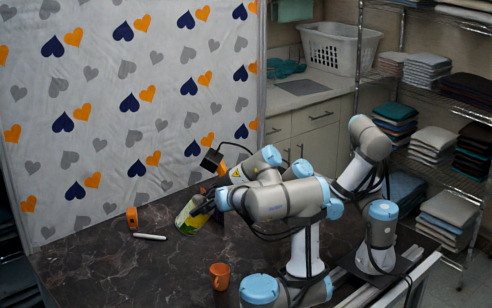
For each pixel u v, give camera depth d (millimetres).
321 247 1610
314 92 2506
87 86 1536
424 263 1510
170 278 1472
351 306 1289
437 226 2477
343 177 1318
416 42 2663
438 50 2558
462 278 2338
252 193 1002
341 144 2804
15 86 1360
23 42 1328
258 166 1268
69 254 1570
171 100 1789
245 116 2076
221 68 1896
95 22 1471
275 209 997
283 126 2440
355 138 1355
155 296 1395
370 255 1331
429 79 2297
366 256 1400
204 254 1584
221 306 1359
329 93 2522
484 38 2291
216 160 1306
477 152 2176
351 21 3007
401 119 2552
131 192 1808
